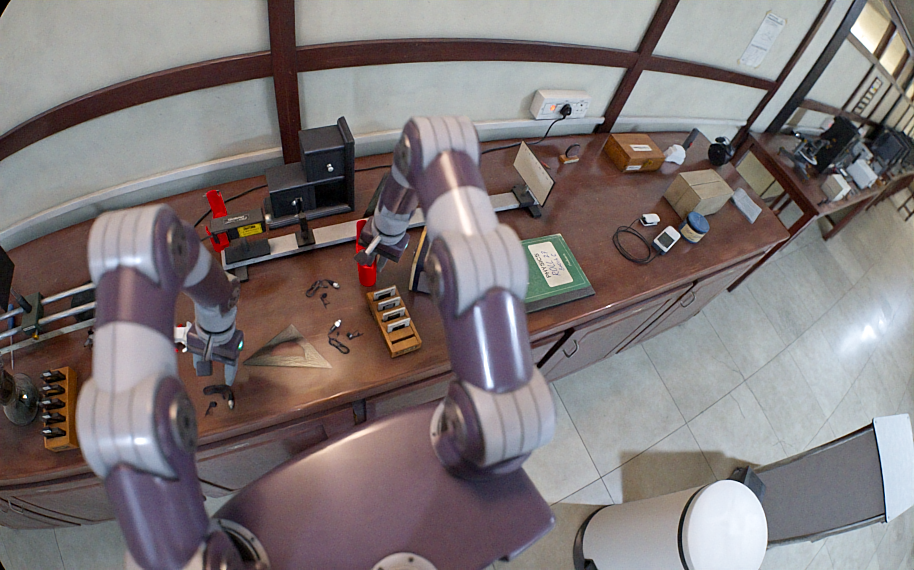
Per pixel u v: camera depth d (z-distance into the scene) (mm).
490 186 1238
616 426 1825
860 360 2518
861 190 2290
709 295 1773
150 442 248
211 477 976
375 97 1075
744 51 1464
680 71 1421
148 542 241
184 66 738
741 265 1548
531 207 1208
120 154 822
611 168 1441
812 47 1562
